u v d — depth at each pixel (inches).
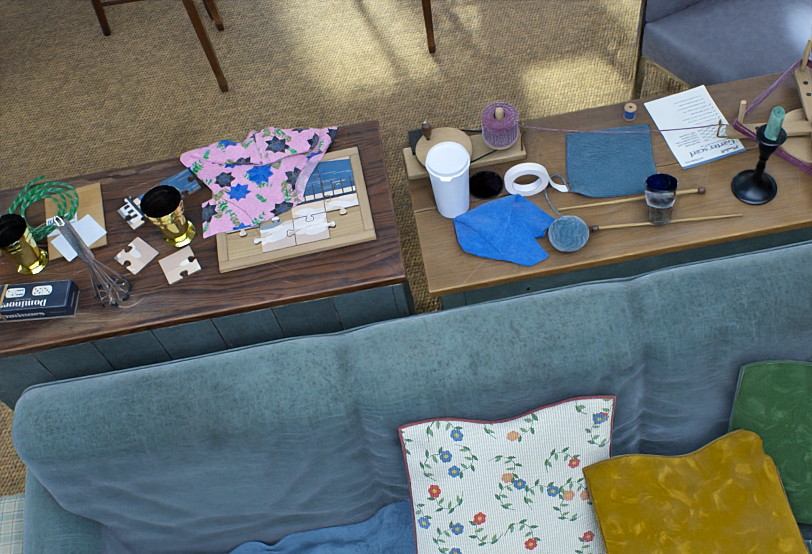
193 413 70.35
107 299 76.31
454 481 71.94
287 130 83.99
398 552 78.44
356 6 139.73
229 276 76.29
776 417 72.67
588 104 125.17
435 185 77.34
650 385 73.31
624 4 134.32
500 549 72.44
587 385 71.10
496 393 70.72
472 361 70.26
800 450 73.03
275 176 80.84
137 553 82.40
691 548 70.99
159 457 71.26
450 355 70.11
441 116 126.67
